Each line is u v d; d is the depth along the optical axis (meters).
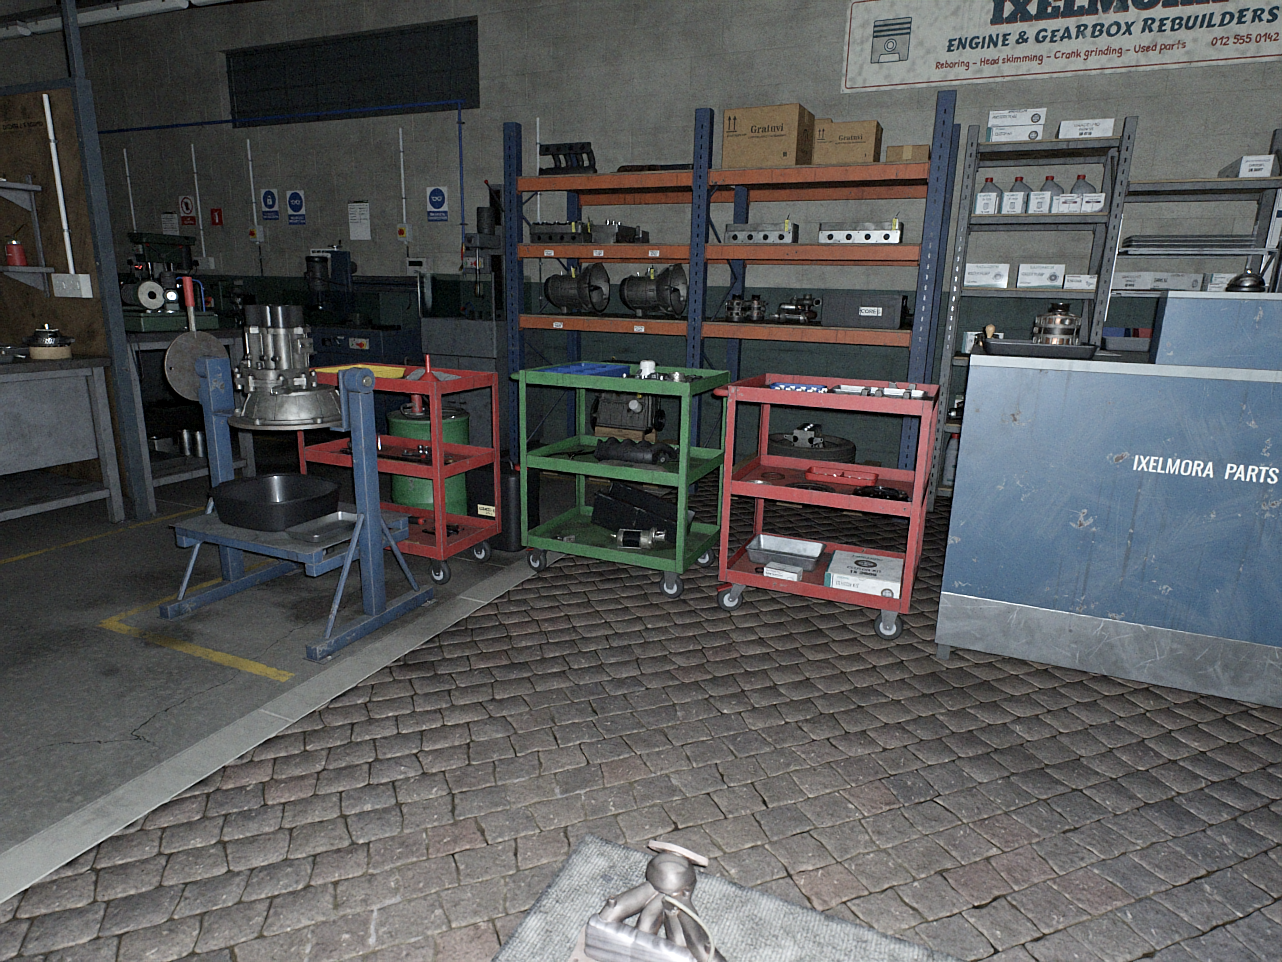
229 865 1.551
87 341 3.565
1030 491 2.279
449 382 2.833
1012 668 2.456
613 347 5.391
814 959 1.358
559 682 2.298
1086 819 1.751
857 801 1.792
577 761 1.917
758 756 1.957
